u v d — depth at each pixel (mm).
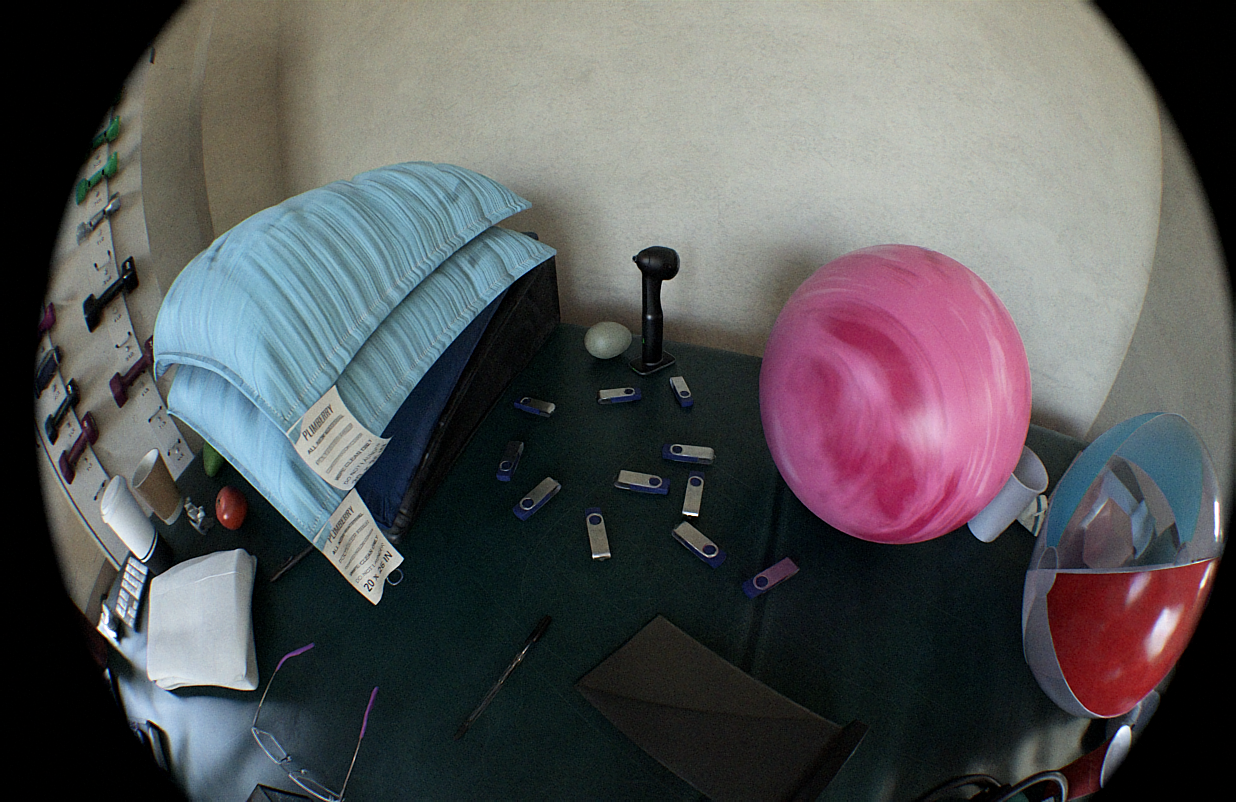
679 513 433
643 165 769
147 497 250
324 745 178
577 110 725
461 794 184
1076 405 632
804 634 315
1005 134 418
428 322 356
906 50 419
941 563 349
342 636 283
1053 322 577
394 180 338
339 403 245
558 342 713
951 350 220
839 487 286
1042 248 508
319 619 290
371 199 307
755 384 619
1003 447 215
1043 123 339
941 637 280
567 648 313
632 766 225
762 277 838
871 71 484
